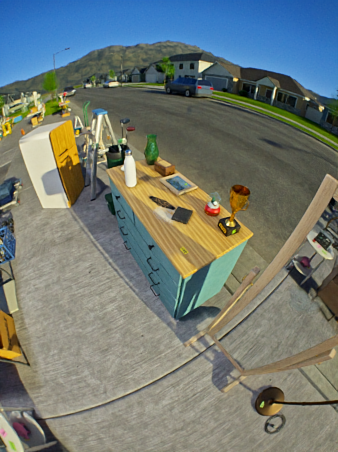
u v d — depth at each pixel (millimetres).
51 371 943
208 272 980
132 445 611
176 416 841
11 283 1403
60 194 2153
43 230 2002
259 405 849
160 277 1144
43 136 1568
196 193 1207
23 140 1547
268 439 589
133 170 1135
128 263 1792
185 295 1018
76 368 1023
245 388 991
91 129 2146
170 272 934
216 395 968
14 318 1174
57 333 1199
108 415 786
